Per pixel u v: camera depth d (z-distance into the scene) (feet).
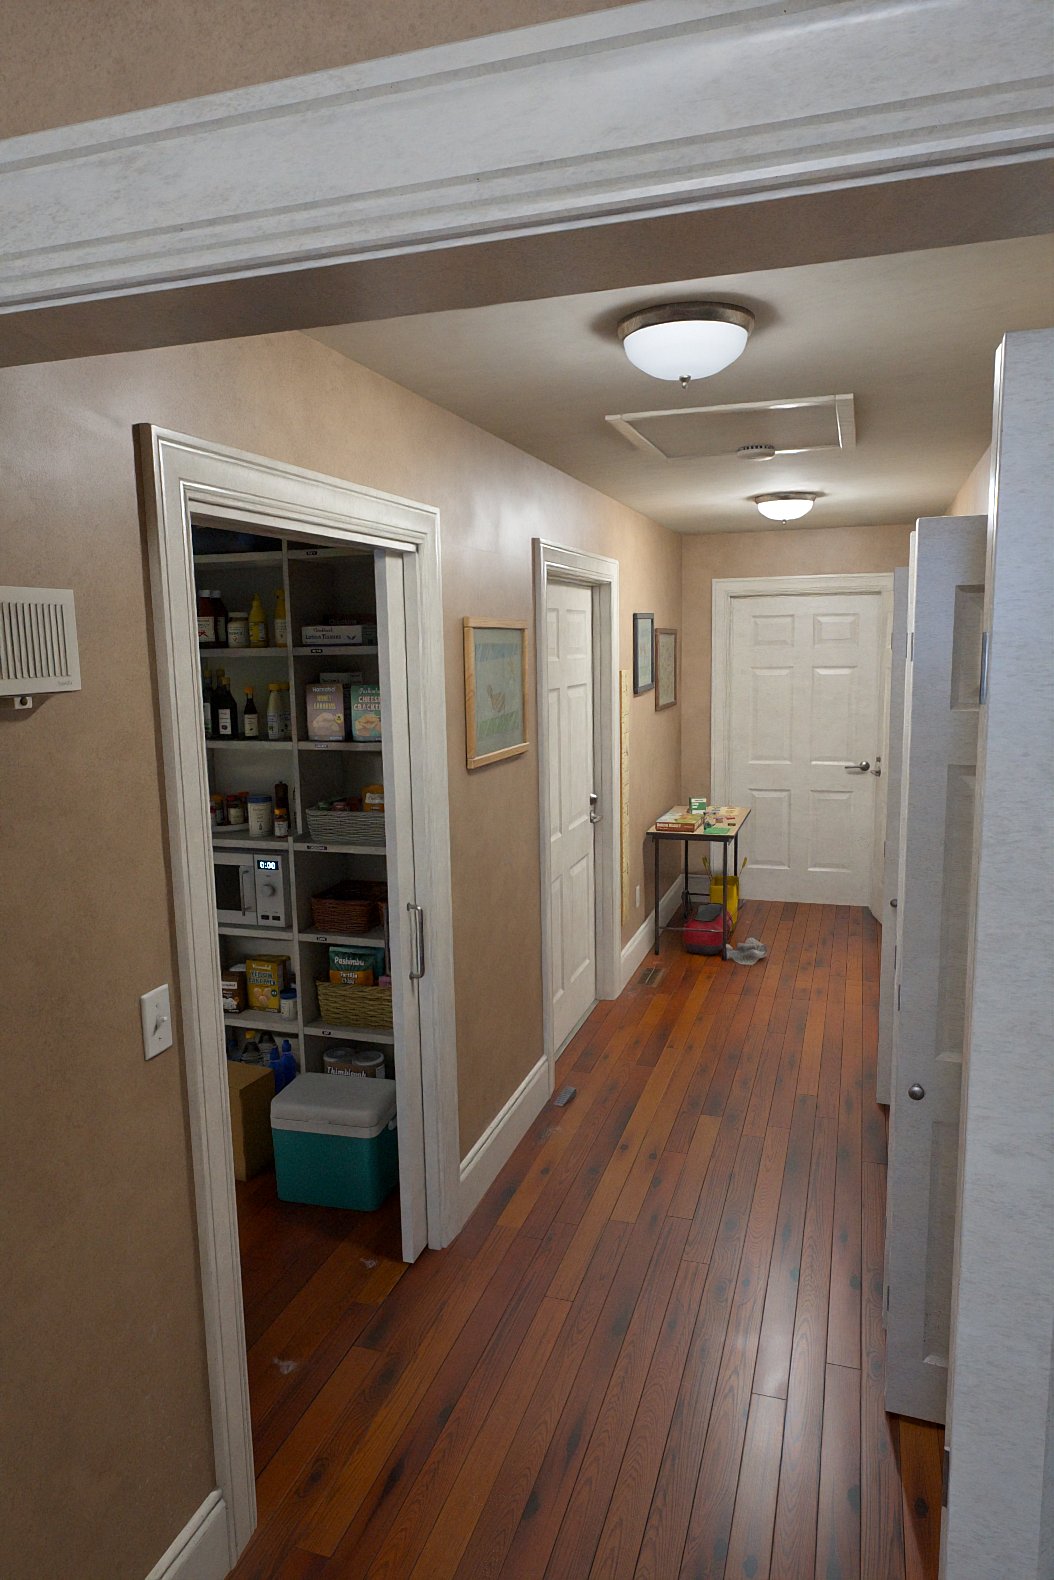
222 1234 6.372
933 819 6.975
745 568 21.480
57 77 2.401
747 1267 9.586
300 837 11.592
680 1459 7.366
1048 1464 2.955
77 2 2.357
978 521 6.609
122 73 2.348
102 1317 5.438
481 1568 6.532
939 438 11.388
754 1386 8.067
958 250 5.771
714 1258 9.734
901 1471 7.223
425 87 2.082
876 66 1.832
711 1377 8.174
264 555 11.248
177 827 5.826
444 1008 9.740
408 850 9.309
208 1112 6.184
